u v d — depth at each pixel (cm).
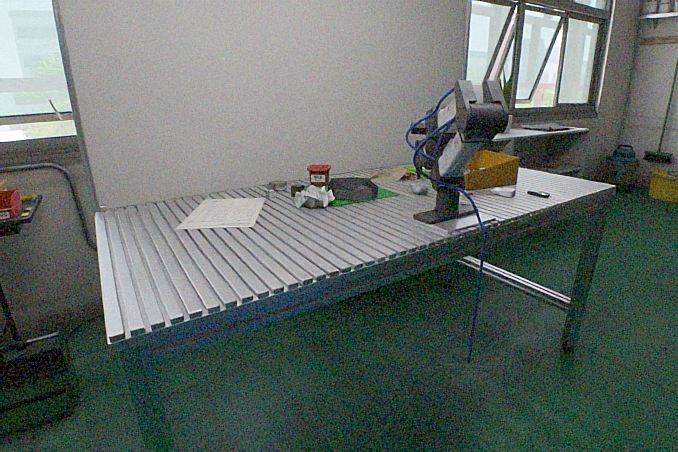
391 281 89.5
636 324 182.2
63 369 132.8
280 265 83.0
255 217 111.4
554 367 156.1
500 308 200.2
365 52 157.4
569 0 336.4
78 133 110.6
